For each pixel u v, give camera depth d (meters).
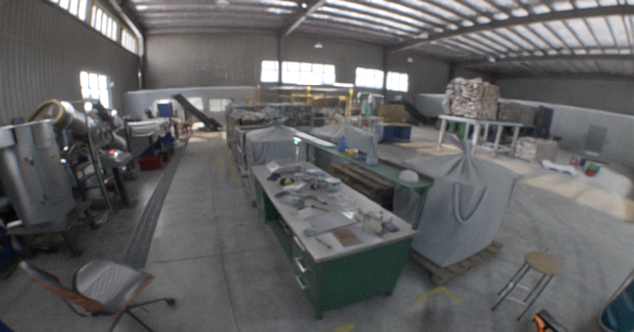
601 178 5.058
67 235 1.847
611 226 2.410
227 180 4.592
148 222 2.857
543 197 3.787
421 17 12.132
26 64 3.382
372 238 1.439
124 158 2.990
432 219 2.030
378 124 8.933
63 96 5.316
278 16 12.734
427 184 1.355
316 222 1.633
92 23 6.454
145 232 2.606
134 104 10.997
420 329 1.412
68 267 1.731
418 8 10.810
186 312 1.527
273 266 2.203
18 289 1.226
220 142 8.572
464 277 1.944
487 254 2.089
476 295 1.686
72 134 2.579
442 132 7.514
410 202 2.266
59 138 2.347
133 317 1.254
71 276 1.624
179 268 2.048
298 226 1.581
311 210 1.820
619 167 6.777
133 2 8.515
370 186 2.724
